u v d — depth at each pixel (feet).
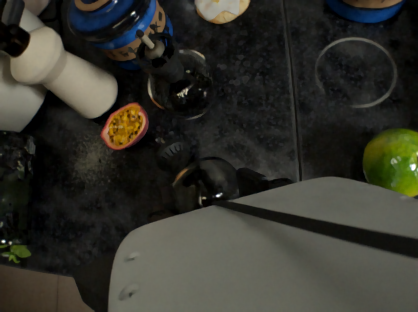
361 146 0.911
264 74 1.066
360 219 0.223
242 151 1.021
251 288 0.167
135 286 0.213
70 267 1.111
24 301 4.330
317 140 0.956
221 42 1.153
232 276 0.185
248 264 0.194
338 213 0.243
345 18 1.015
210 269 0.201
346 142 0.927
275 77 1.051
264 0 1.145
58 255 1.140
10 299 4.424
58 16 1.510
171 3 1.282
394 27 0.965
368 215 0.228
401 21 0.963
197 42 1.186
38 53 0.841
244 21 1.146
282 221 0.213
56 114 1.324
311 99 0.994
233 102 1.075
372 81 0.947
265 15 1.126
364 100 0.941
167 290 0.190
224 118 1.070
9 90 1.095
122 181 1.131
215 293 0.172
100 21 0.951
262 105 1.040
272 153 0.990
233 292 0.168
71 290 4.125
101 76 1.115
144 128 1.064
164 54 0.898
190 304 0.168
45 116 1.344
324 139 0.950
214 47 1.156
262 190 0.512
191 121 1.106
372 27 0.989
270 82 1.052
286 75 1.041
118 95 1.238
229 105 1.077
